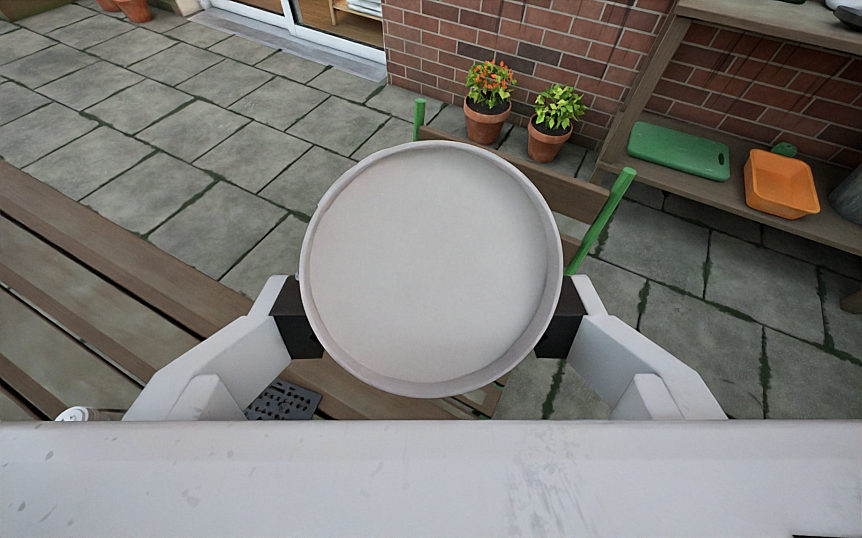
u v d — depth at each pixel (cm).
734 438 5.3
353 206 7.6
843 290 149.4
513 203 8.1
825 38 90.8
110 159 179.9
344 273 7.9
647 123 157.7
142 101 209.6
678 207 174.4
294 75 232.0
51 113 199.9
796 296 146.8
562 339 9.0
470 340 8.7
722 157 146.8
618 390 8.1
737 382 125.2
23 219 63.8
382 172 7.6
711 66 145.9
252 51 248.2
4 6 254.5
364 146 192.8
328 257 7.8
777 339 135.3
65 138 187.9
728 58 141.6
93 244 61.2
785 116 146.4
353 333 8.2
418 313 8.4
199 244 151.5
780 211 128.6
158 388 6.7
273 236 155.3
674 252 158.0
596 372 8.6
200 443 5.2
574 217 66.7
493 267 8.4
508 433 5.4
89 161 178.5
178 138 191.3
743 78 143.9
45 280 56.9
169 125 197.5
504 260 8.4
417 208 7.8
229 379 7.8
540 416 116.4
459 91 209.4
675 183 139.6
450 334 8.6
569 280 9.4
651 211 172.1
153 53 242.0
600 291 144.9
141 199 165.0
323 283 7.9
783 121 147.9
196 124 198.8
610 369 8.1
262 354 8.4
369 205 7.7
